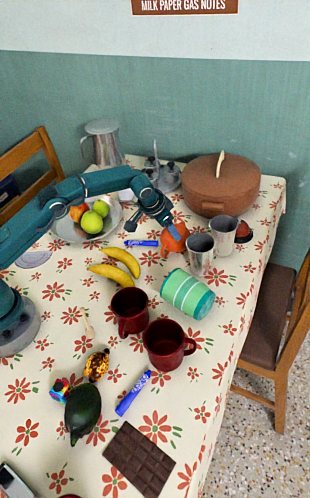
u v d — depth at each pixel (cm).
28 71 149.3
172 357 74.8
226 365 78.6
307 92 108.7
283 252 152.3
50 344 87.0
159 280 98.1
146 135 143.8
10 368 83.5
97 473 66.4
